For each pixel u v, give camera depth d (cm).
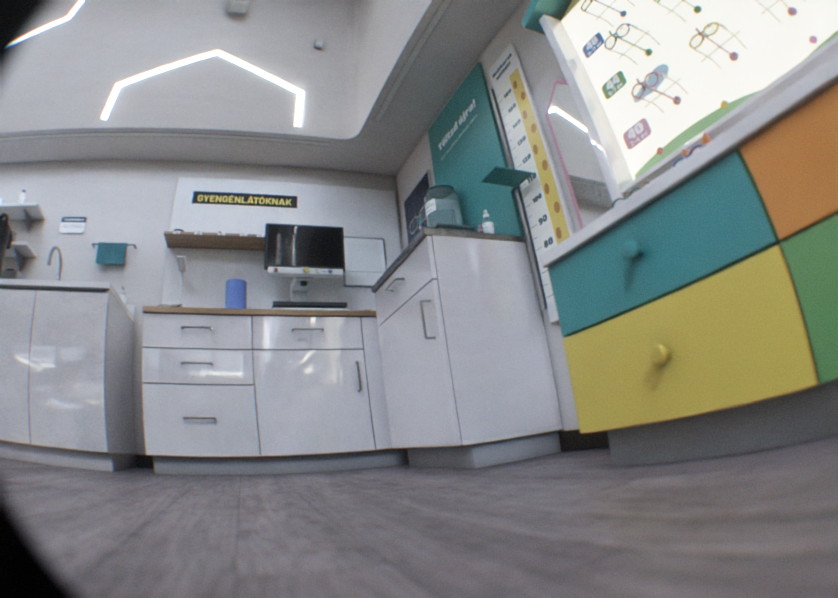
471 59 225.6
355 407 203.5
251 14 285.7
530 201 180.6
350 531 55.1
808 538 20.4
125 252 219.3
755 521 28.5
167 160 255.5
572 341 96.3
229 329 190.6
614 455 90.3
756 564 20.2
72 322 150.4
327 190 299.5
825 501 25.7
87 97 204.0
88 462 137.1
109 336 163.4
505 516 57.0
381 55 246.9
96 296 160.2
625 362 82.5
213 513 67.0
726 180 63.3
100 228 220.1
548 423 158.4
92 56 212.1
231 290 223.0
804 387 50.1
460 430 143.7
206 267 244.6
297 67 284.6
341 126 281.3
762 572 18.6
